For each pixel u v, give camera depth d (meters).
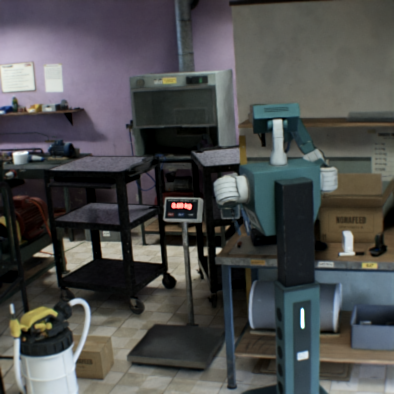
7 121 7.275
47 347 2.978
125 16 6.562
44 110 6.917
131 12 6.533
